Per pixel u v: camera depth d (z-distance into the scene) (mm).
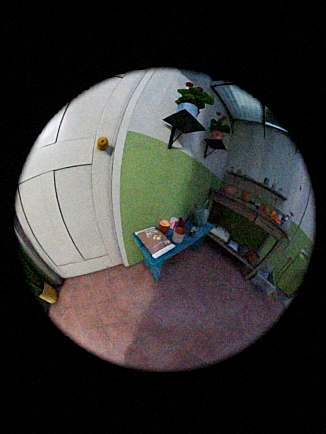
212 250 1160
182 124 280
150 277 683
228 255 1087
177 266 850
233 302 430
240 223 1091
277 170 359
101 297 374
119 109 143
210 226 895
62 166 145
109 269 627
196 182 753
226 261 971
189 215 977
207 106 267
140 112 189
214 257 1032
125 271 669
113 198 382
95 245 468
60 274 261
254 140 459
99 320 200
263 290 388
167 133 343
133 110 165
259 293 391
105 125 173
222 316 329
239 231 1117
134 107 154
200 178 762
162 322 333
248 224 973
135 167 371
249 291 482
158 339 198
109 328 180
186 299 528
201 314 390
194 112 191
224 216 1320
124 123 197
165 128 315
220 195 904
